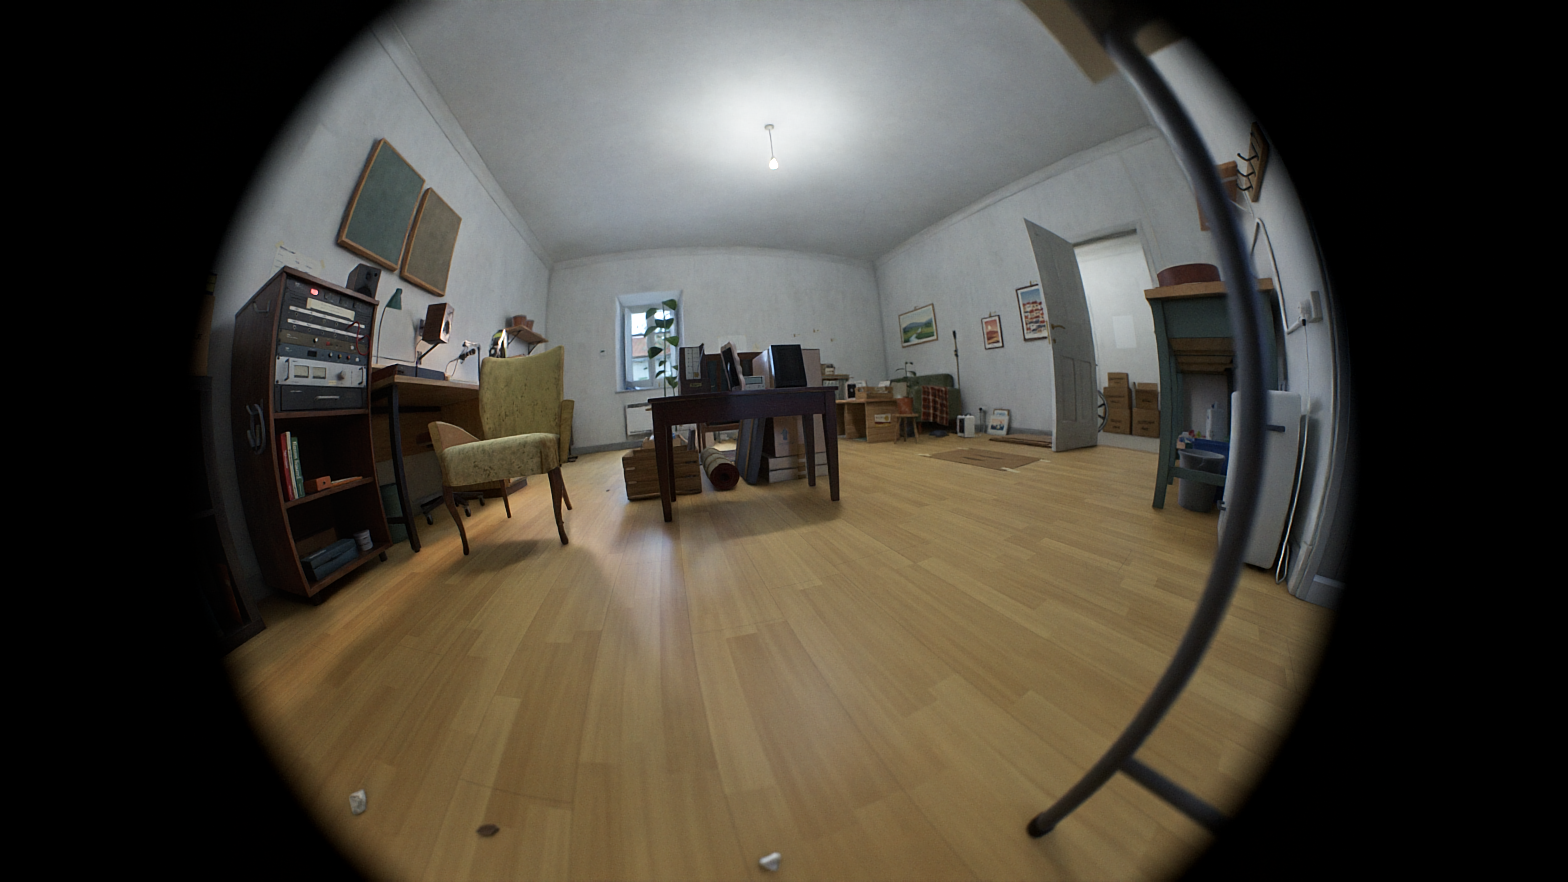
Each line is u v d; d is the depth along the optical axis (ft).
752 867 0.430
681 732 1.102
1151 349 6.990
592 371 13.906
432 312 4.022
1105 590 1.404
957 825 0.454
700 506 4.893
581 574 2.678
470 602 1.846
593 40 1.882
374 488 2.009
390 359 3.173
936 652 1.497
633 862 0.381
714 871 0.403
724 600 2.336
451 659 1.126
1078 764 0.432
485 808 0.342
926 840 0.437
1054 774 0.461
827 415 4.486
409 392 2.874
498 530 3.719
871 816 0.610
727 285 15.197
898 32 2.198
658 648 1.744
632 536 3.710
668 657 1.665
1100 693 0.695
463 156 3.181
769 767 0.916
